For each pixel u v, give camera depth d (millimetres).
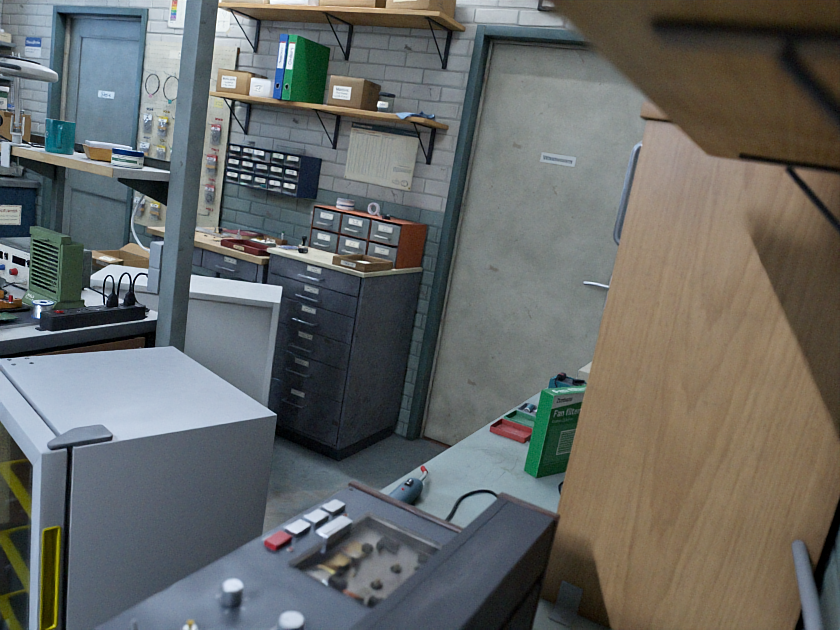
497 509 792
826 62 231
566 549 894
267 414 1378
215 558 1372
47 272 1819
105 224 4741
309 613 662
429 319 3425
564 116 3076
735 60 253
